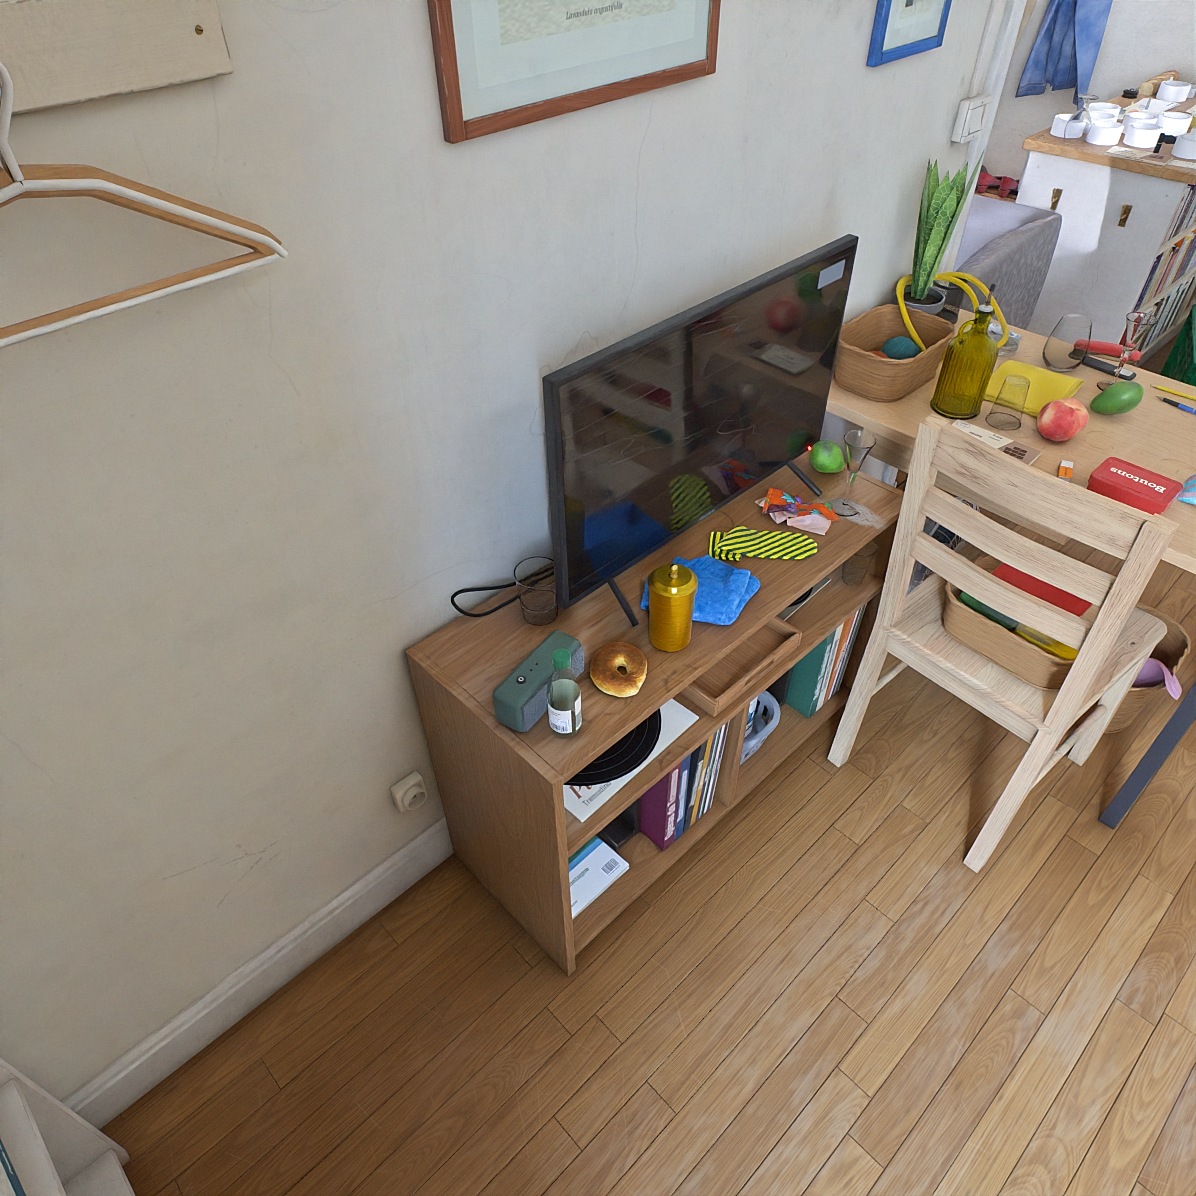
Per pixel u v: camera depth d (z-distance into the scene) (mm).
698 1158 1480
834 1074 1574
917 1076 1570
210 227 872
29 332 783
